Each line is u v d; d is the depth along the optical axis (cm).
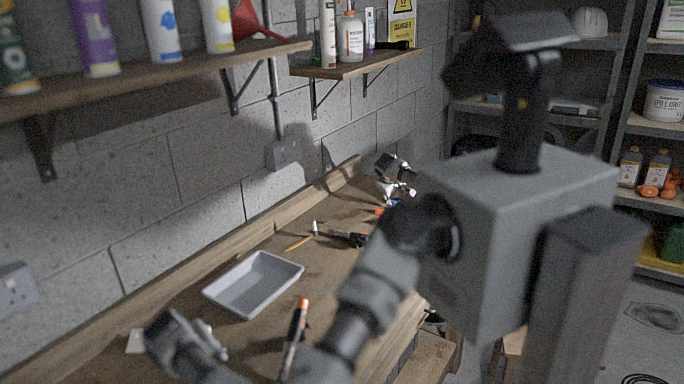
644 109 227.6
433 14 232.8
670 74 235.4
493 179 67.9
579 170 69.6
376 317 57.9
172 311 71.0
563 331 62.7
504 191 63.9
